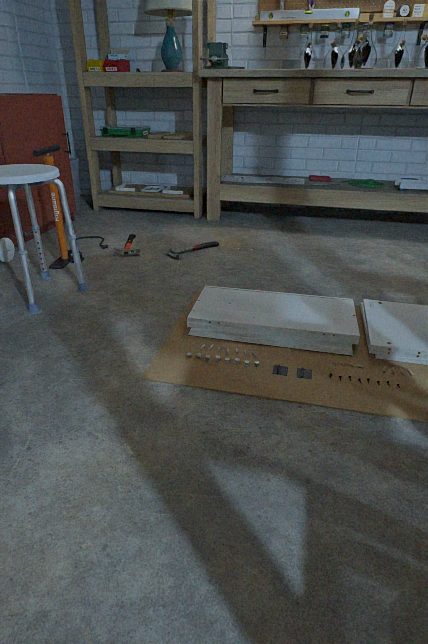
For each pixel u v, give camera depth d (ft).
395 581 2.558
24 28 9.160
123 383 4.267
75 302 5.886
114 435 3.623
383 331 4.845
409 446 3.535
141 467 3.318
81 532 2.827
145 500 3.051
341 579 2.566
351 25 8.768
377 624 2.351
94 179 9.939
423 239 8.529
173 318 5.493
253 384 4.235
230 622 2.354
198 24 8.043
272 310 5.253
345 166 10.022
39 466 3.319
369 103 7.873
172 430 3.681
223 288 5.839
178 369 4.454
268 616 2.382
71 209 9.253
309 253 7.741
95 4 9.649
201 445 3.528
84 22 9.884
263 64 9.443
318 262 7.335
